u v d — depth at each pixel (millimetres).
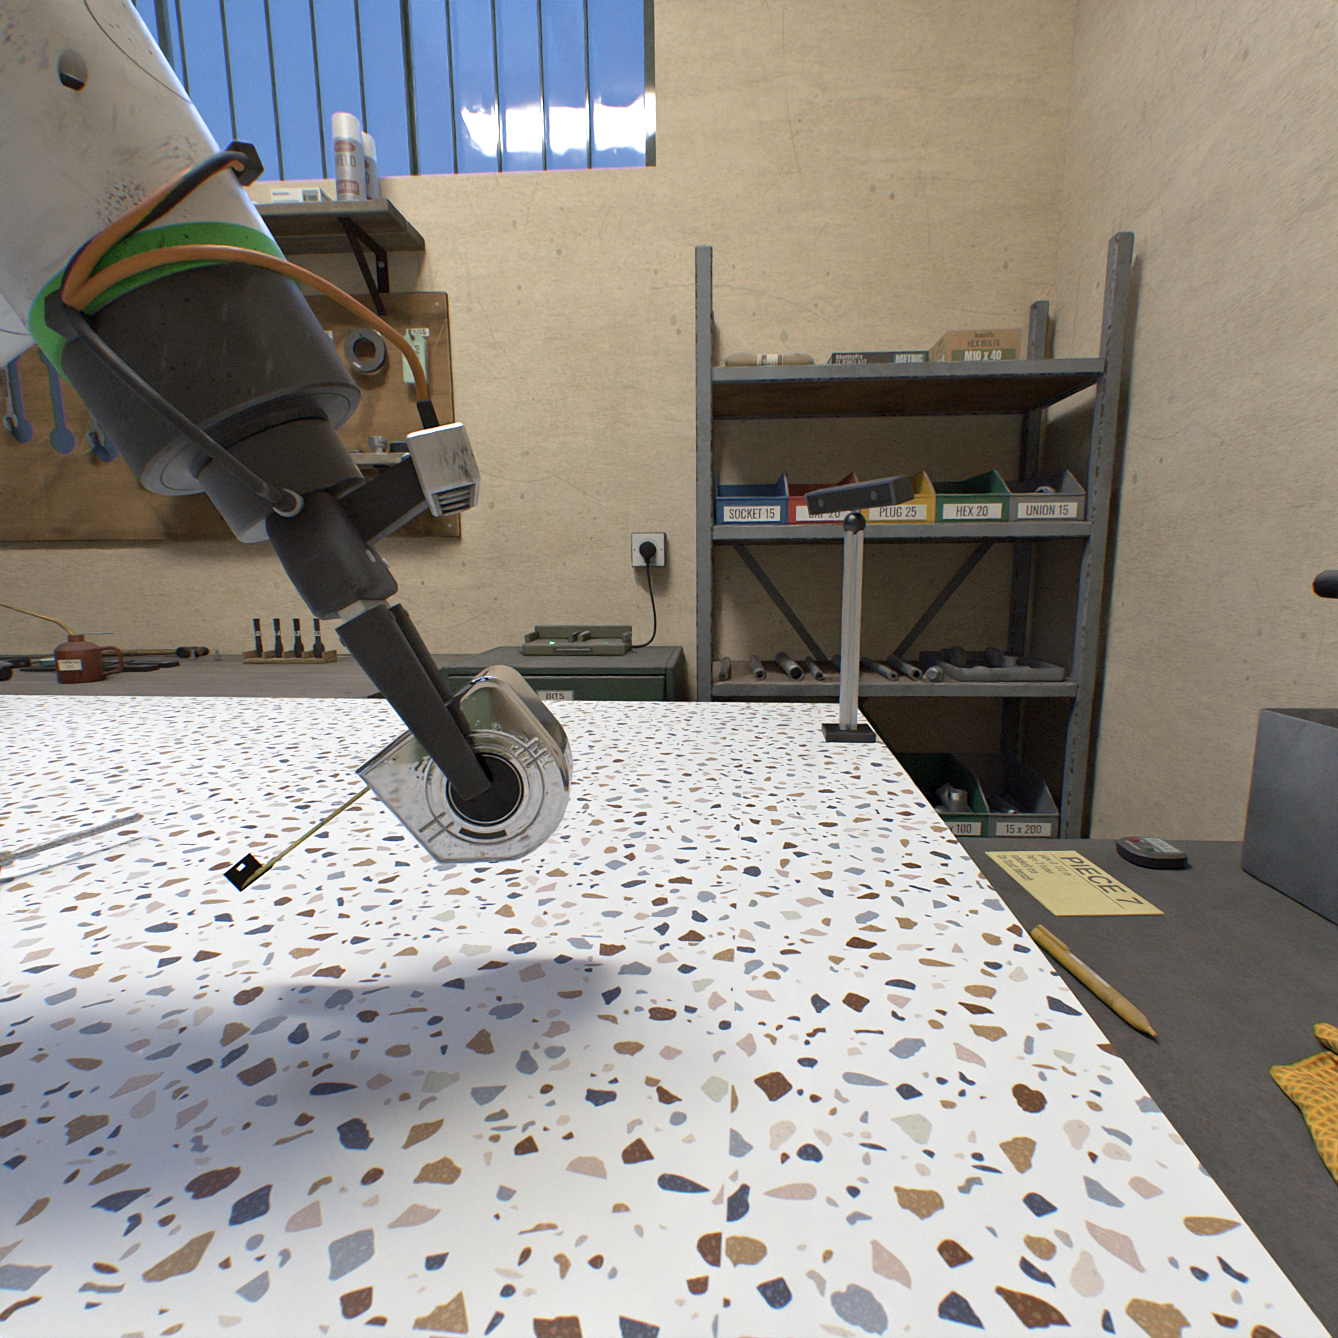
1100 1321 209
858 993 370
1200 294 1281
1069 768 1620
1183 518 1326
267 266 287
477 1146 274
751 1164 265
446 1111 292
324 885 502
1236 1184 376
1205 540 1266
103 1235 238
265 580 2071
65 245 263
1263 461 1132
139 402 280
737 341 1896
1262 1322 208
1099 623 1560
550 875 515
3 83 252
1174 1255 228
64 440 2017
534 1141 276
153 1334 207
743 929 436
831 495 892
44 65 256
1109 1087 302
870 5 1753
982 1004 360
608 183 1850
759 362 1548
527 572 2026
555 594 2032
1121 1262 226
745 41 1780
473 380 1949
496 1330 208
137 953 414
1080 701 1586
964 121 1783
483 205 1875
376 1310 213
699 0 1771
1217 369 1236
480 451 1979
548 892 488
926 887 491
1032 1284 220
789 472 1943
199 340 278
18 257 267
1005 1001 362
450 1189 255
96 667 1589
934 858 540
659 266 1876
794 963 398
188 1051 329
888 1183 256
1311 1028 502
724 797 686
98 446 2014
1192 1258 227
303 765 811
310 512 305
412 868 529
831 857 543
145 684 1550
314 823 625
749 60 1787
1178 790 1339
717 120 1813
